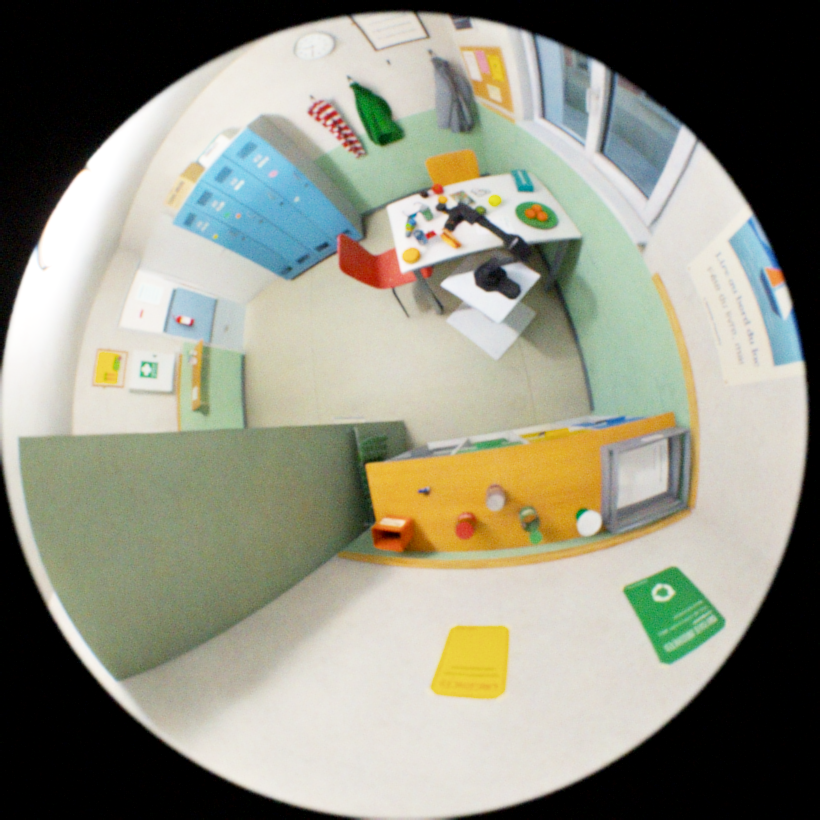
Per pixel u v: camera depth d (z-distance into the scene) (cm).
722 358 17.4
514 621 35.8
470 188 93.5
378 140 99.7
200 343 193.7
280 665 25.4
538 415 150.8
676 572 18.6
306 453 85.6
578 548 52.9
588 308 102.5
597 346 105.8
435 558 75.9
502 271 105.8
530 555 60.2
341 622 44.5
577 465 61.9
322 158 111.6
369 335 203.0
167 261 130.2
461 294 116.2
